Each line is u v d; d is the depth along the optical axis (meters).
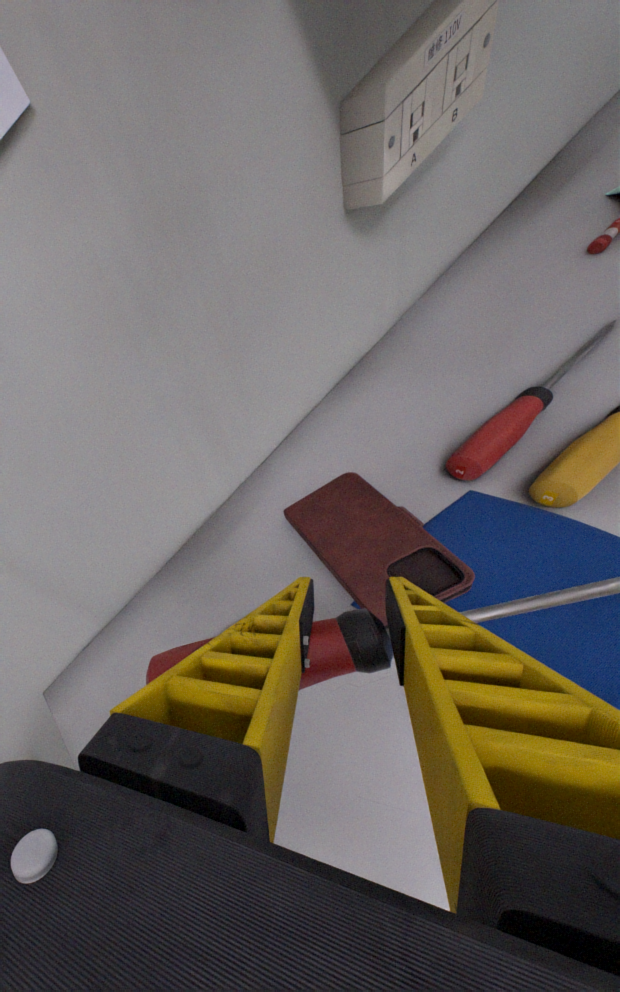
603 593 0.104
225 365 0.345
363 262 0.368
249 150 0.257
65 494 0.327
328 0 0.234
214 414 0.370
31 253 0.223
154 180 0.236
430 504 0.324
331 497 0.359
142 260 0.258
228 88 0.231
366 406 0.407
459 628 0.088
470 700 0.066
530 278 0.375
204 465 0.402
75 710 0.420
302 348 0.386
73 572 0.384
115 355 0.284
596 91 0.416
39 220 0.216
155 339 0.294
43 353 0.256
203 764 0.059
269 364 0.374
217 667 0.093
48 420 0.283
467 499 0.309
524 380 0.331
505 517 0.289
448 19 0.246
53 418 0.285
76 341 0.263
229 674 0.091
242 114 0.243
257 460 0.447
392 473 0.355
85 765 0.067
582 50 0.372
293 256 0.321
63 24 0.181
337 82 0.263
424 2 0.266
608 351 0.307
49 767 0.058
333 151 0.289
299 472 0.412
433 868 0.225
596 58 0.388
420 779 0.246
